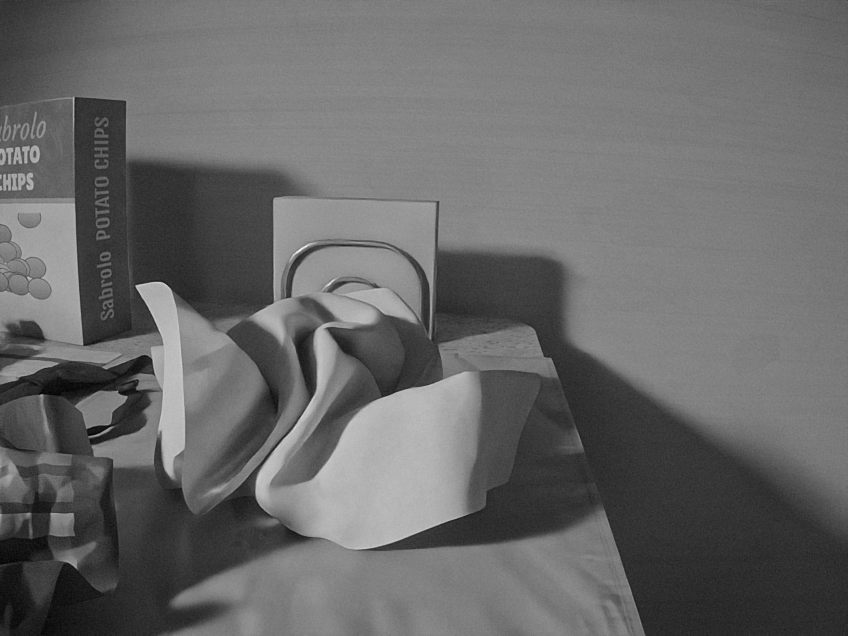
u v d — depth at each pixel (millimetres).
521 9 681
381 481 278
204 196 755
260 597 239
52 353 527
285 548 275
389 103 715
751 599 814
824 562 794
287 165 739
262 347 312
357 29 700
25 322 577
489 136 714
